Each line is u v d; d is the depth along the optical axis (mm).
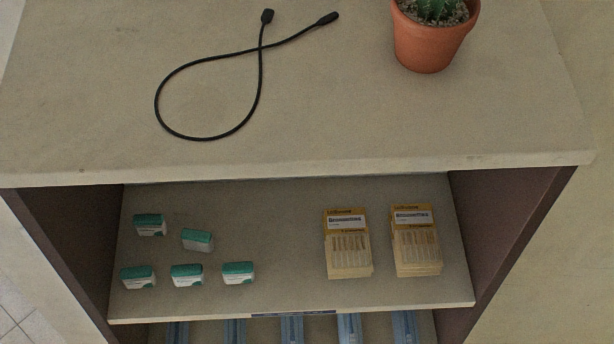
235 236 1005
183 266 923
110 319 923
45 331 2282
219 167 593
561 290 1574
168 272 967
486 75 663
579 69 897
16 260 1276
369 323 1216
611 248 1390
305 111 631
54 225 726
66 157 594
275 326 1210
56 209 734
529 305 1647
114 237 984
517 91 650
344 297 948
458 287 960
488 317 1703
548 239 1336
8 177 587
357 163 601
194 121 621
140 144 604
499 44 690
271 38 690
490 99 643
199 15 710
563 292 1586
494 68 669
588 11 806
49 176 589
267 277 965
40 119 620
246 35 692
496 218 844
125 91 643
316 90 647
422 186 1066
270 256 986
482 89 651
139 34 691
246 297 946
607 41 853
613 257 1430
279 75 659
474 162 611
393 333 1205
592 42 853
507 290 1554
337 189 1060
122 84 648
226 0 725
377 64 670
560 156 611
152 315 927
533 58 678
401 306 944
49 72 656
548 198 696
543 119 629
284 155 599
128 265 973
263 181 1067
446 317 1125
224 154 599
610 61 887
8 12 754
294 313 942
